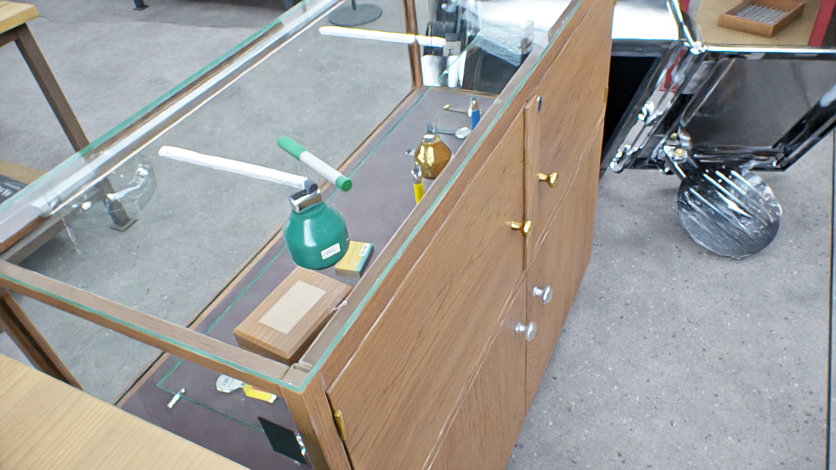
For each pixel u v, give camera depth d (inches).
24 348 30.91
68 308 24.28
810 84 66.31
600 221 78.43
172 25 146.14
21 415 19.72
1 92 127.51
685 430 56.00
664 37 58.26
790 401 57.07
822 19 85.00
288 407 20.76
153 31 144.50
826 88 66.93
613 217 78.75
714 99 68.94
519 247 39.90
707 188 73.52
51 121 115.29
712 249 70.64
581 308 68.02
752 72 64.51
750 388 58.50
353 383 22.74
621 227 77.18
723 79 65.63
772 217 72.27
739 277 69.01
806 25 95.56
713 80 65.27
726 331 63.70
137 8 157.08
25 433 19.18
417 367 28.24
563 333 65.70
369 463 25.70
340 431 22.34
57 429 19.17
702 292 67.94
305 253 22.49
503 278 38.08
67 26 153.17
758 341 62.37
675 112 70.01
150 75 126.13
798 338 62.14
